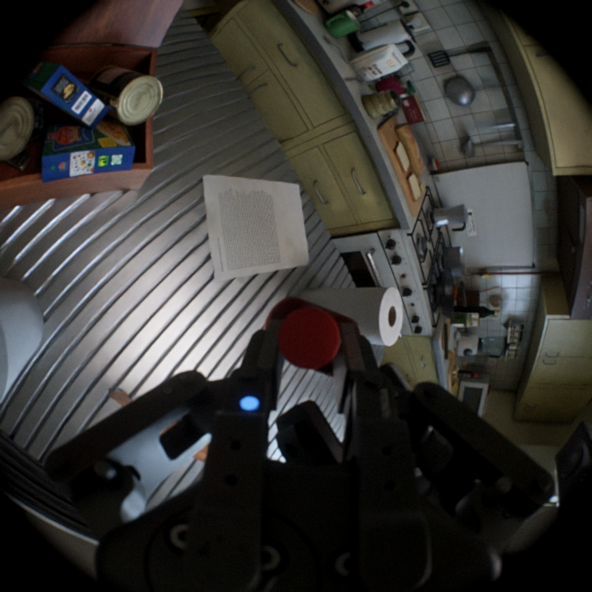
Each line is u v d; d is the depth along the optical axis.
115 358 0.366
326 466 0.051
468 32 0.511
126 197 0.369
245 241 0.550
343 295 0.574
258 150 0.569
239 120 0.525
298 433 0.085
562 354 0.958
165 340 0.427
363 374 0.081
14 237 0.235
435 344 1.155
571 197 0.571
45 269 0.275
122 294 0.374
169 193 0.426
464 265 1.232
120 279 0.370
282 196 0.625
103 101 0.236
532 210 0.875
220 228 0.506
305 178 0.953
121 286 0.371
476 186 0.999
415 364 1.426
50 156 0.181
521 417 1.538
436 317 1.210
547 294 0.986
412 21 0.582
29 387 0.241
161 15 0.216
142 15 0.197
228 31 0.580
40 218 0.261
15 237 0.237
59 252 0.291
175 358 0.439
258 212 0.573
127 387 0.370
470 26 0.481
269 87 0.720
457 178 1.031
